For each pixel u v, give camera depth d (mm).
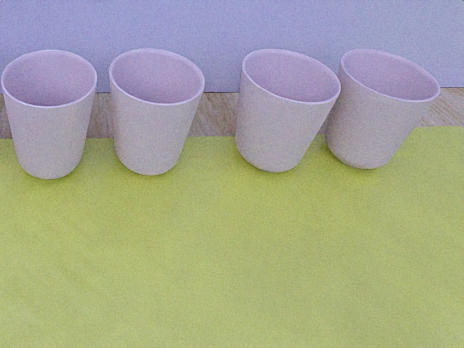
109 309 292
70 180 389
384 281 314
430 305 306
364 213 363
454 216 366
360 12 468
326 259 326
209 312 291
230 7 457
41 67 396
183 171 402
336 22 472
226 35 473
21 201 368
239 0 453
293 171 405
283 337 278
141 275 314
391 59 406
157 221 355
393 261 327
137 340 274
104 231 346
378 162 387
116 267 319
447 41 494
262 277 313
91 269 317
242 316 289
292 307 294
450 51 501
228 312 291
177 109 337
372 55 412
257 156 387
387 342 284
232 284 308
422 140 443
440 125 466
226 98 500
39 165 364
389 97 348
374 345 281
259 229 349
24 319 284
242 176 399
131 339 275
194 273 316
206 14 459
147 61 404
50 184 384
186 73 388
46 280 309
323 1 459
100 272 315
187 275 315
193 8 455
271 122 361
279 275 314
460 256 338
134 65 402
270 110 356
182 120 348
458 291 317
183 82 392
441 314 303
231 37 474
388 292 308
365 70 418
